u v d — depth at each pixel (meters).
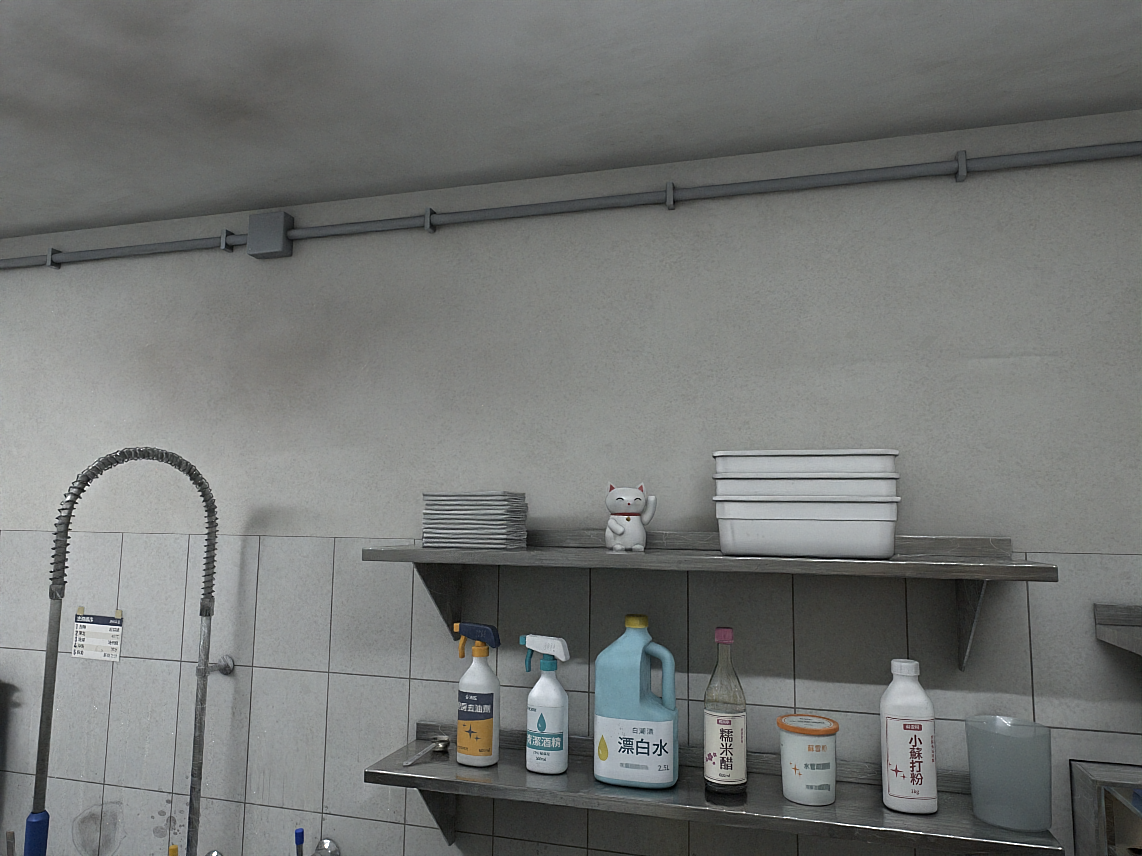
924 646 1.409
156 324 1.972
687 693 1.515
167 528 1.894
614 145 1.570
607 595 1.579
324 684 1.732
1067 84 1.331
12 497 2.040
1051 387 1.399
